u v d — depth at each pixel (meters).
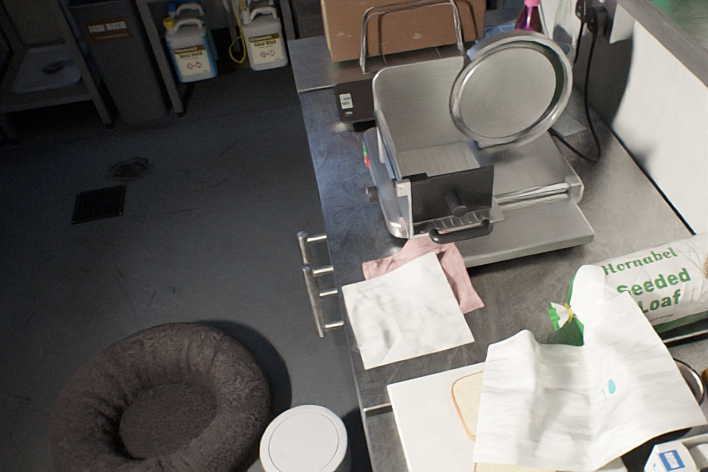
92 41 2.798
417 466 0.883
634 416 0.836
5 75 3.099
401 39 1.650
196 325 2.008
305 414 1.662
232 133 3.030
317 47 1.740
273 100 3.216
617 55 1.356
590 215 1.236
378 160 1.301
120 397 1.932
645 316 0.964
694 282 0.970
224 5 3.386
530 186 1.226
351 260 1.177
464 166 1.197
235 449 1.767
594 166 1.339
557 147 1.309
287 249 2.475
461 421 0.922
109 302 2.322
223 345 1.958
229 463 1.759
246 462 1.870
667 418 0.821
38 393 2.063
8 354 2.176
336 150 1.413
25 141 3.052
